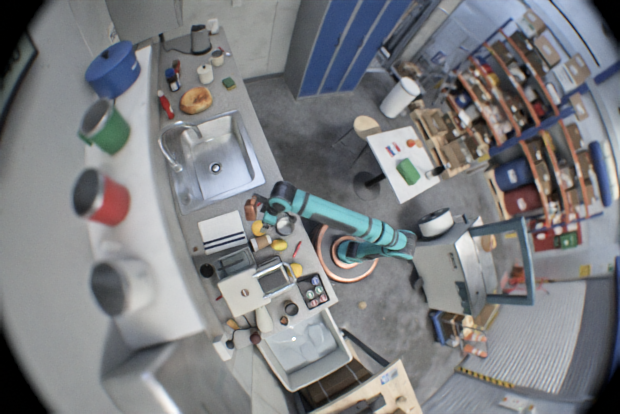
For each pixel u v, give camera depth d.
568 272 1.708
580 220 1.387
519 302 1.097
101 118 0.236
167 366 0.183
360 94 2.654
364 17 1.298
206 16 1.065
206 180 1.106
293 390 0.991
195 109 0.972
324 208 0.653
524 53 1.495
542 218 2.680
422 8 1.971
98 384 0.083
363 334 1.862
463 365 2.010
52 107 0.115
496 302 1.357
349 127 2.427
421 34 2.196
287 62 2.063
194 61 1.081
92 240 0.230
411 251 0.748
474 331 2.325
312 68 1.822
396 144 1.597
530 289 0.988
